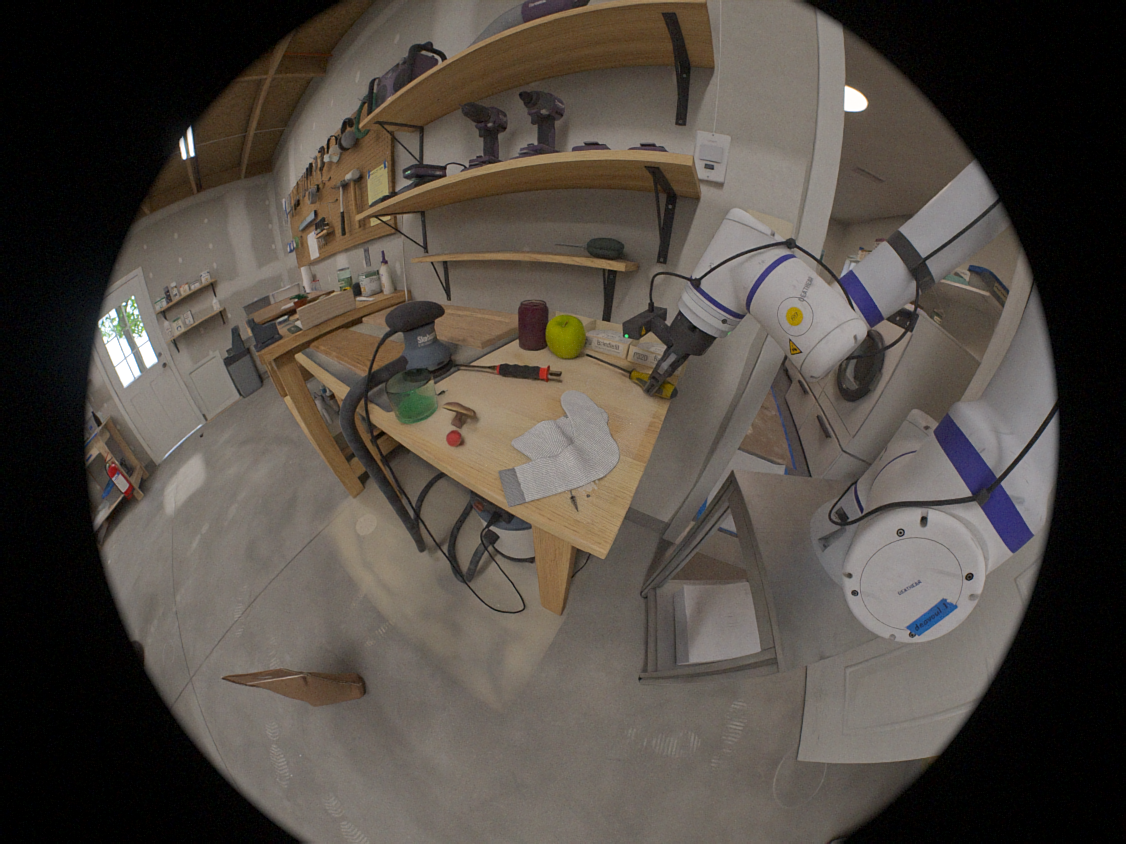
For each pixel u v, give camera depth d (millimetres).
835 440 1284
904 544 110
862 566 148
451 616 829
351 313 829
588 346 653
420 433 381
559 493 319
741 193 389
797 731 416
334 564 869
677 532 1093
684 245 529
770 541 360
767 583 307
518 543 882
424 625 780
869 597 136
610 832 250
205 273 853
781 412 2157
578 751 498
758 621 298
